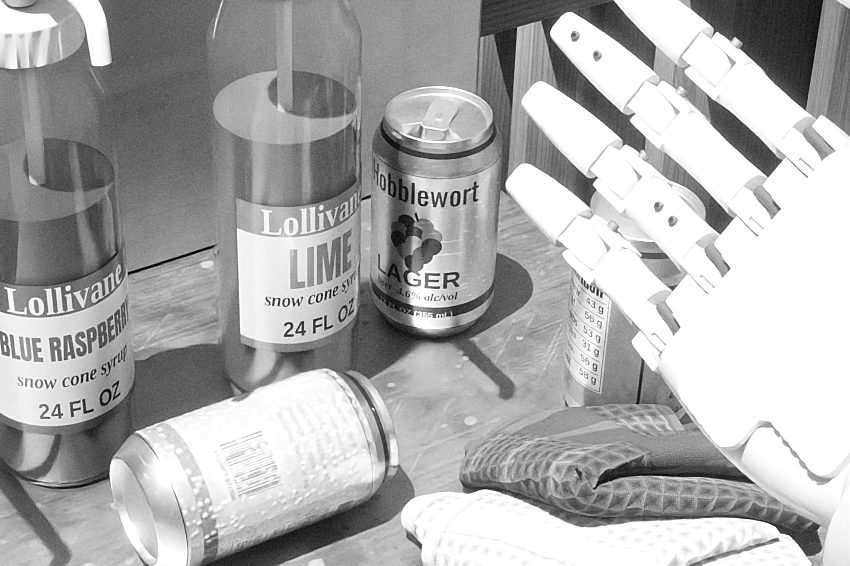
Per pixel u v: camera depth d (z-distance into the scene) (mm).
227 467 854
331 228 923
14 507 915
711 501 842
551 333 1037
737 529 839
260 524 866
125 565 887
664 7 533
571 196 543
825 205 479
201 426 864
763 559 838
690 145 524
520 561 836
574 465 835
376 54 1080
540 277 1078
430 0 1080
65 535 901
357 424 882
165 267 1074
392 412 981
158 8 985
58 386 885
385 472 899
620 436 890
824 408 451
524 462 867
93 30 720
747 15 1455
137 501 870
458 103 993
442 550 870
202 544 853
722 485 852
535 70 2437
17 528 904
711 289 509
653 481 843
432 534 880
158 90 1012
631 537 832
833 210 472
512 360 1018
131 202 1041
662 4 533
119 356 900
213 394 988
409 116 981
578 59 545
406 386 998
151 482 845
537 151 2516
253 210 910
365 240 1101
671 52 532
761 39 1450
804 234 476
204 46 1013
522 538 849
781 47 1433
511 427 932
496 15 1220
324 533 909
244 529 862
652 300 522
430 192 968
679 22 530
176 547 849
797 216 486
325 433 875
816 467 447
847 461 443
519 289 1068
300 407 878
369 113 1100
